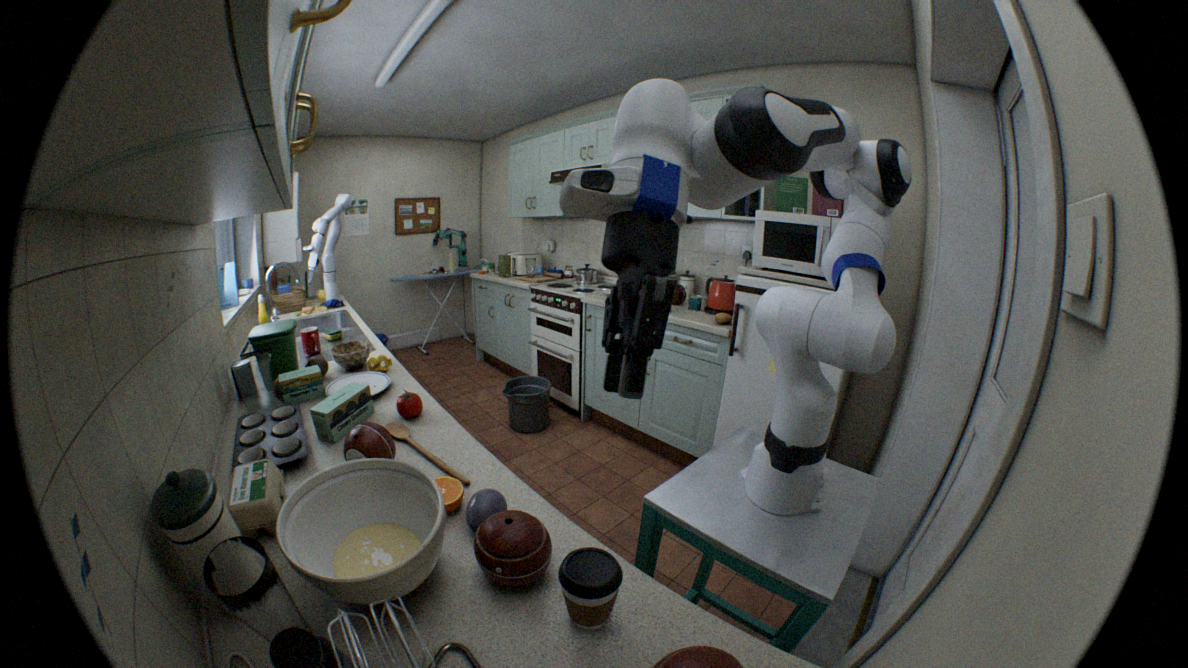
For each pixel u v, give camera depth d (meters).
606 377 0.372
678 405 1.954
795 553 0.459
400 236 3.637
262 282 1.740
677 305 2.117
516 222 3.750
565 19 1.374
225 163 0.204
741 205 1.962
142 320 0.247
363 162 3.104
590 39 1.598
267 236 1.858
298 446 0.564
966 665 0.068
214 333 0.652
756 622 0.857
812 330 0.489
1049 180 0.105
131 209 0.167
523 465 2.052
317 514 0.373
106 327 0.141
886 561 1.039
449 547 0.442
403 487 0.454
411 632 0.294
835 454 1.840
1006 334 0.626
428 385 3.033
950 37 0.393
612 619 0.348
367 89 1.905
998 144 0.548
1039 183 0.126
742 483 0.651
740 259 2.116
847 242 0.506
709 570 0.996
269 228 1.855
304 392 0.790
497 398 2.880
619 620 0.347
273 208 0.612
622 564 0.437
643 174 0.319
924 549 0.779
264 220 1.811
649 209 0.328
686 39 1.515
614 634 0.327
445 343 4.173
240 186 0.313
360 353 1.007
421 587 0.364
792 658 0.260
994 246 0.666
